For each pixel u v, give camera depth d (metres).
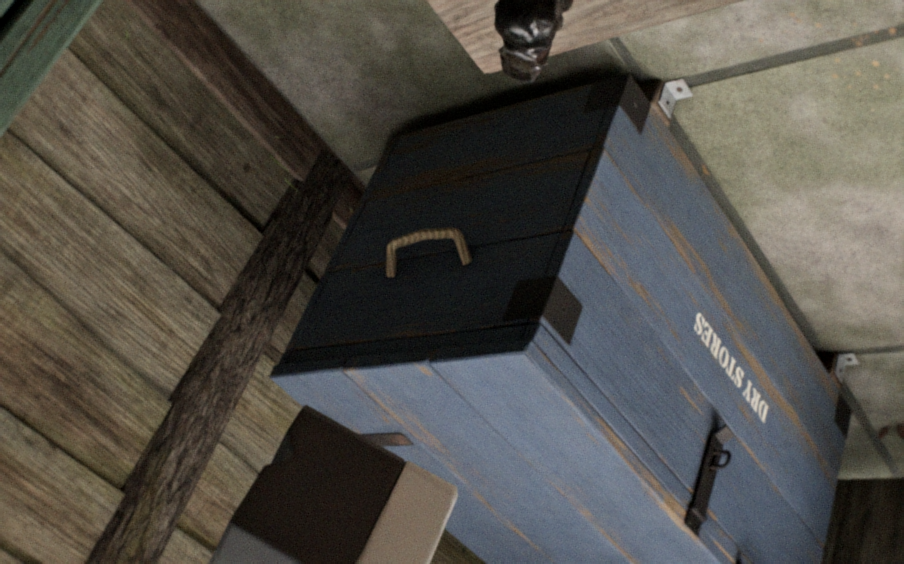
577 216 1.418
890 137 1.542
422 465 1.659
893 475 2.247
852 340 1.938
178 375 1.769
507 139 1.632
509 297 1.396
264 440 1.883
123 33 1.755
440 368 1.401
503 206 1.529
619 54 1.606
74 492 1.598
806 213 1.727
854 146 1.580
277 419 1.906
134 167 1.746
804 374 1.873
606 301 1.441
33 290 1.585
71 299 1.640
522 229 1.469
